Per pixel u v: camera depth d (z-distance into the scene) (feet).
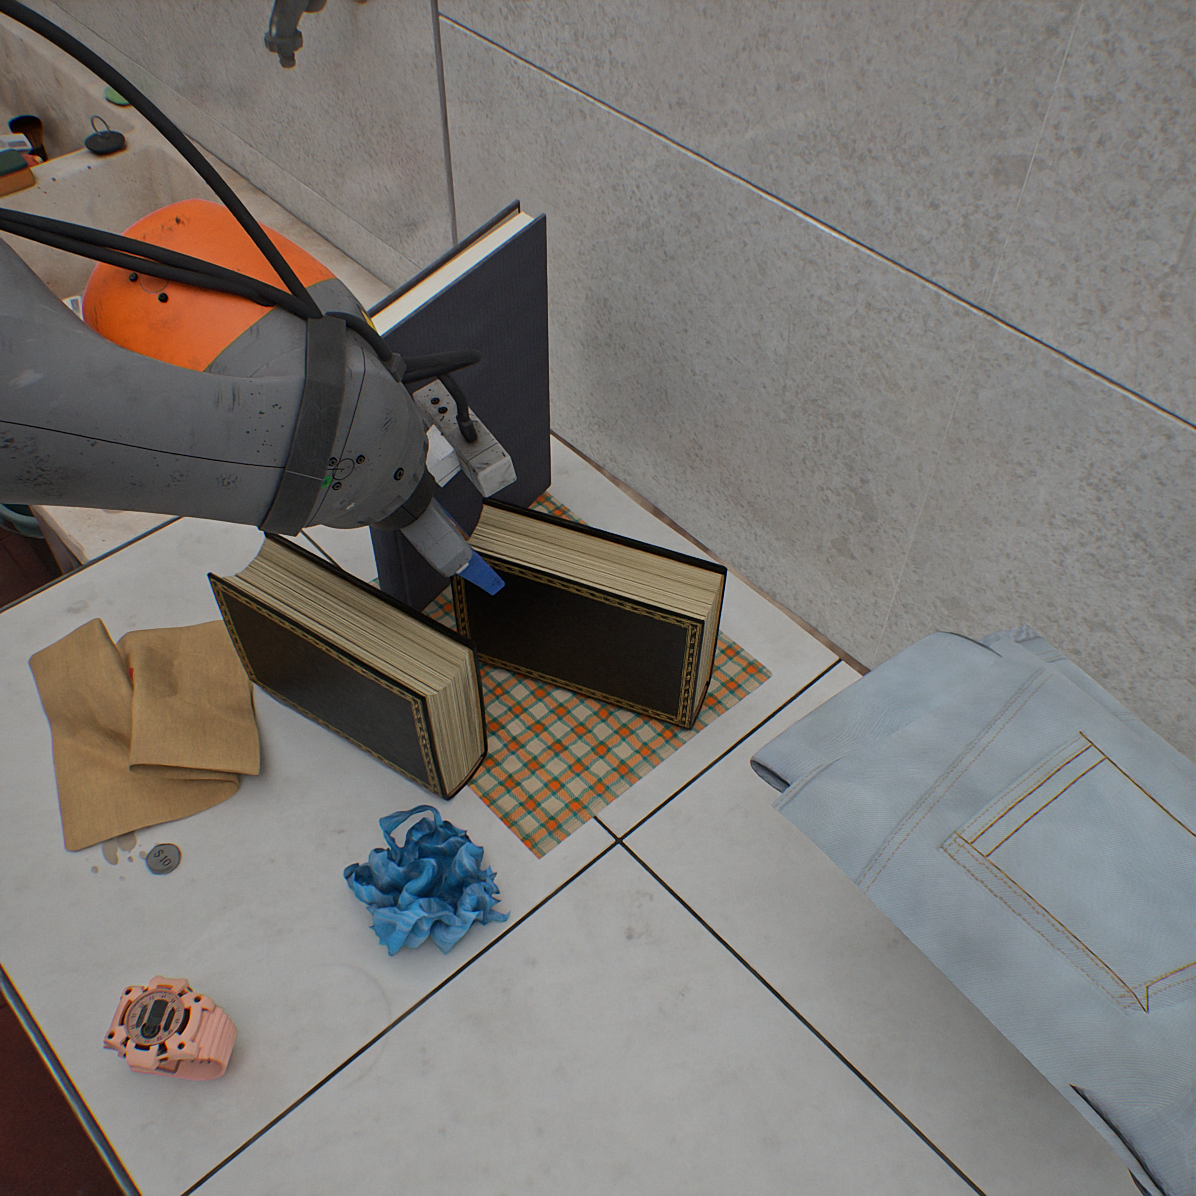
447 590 3.365
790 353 2.784
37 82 6.126
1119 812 1.944
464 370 2.939
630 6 2.597
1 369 1.591
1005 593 2.658
